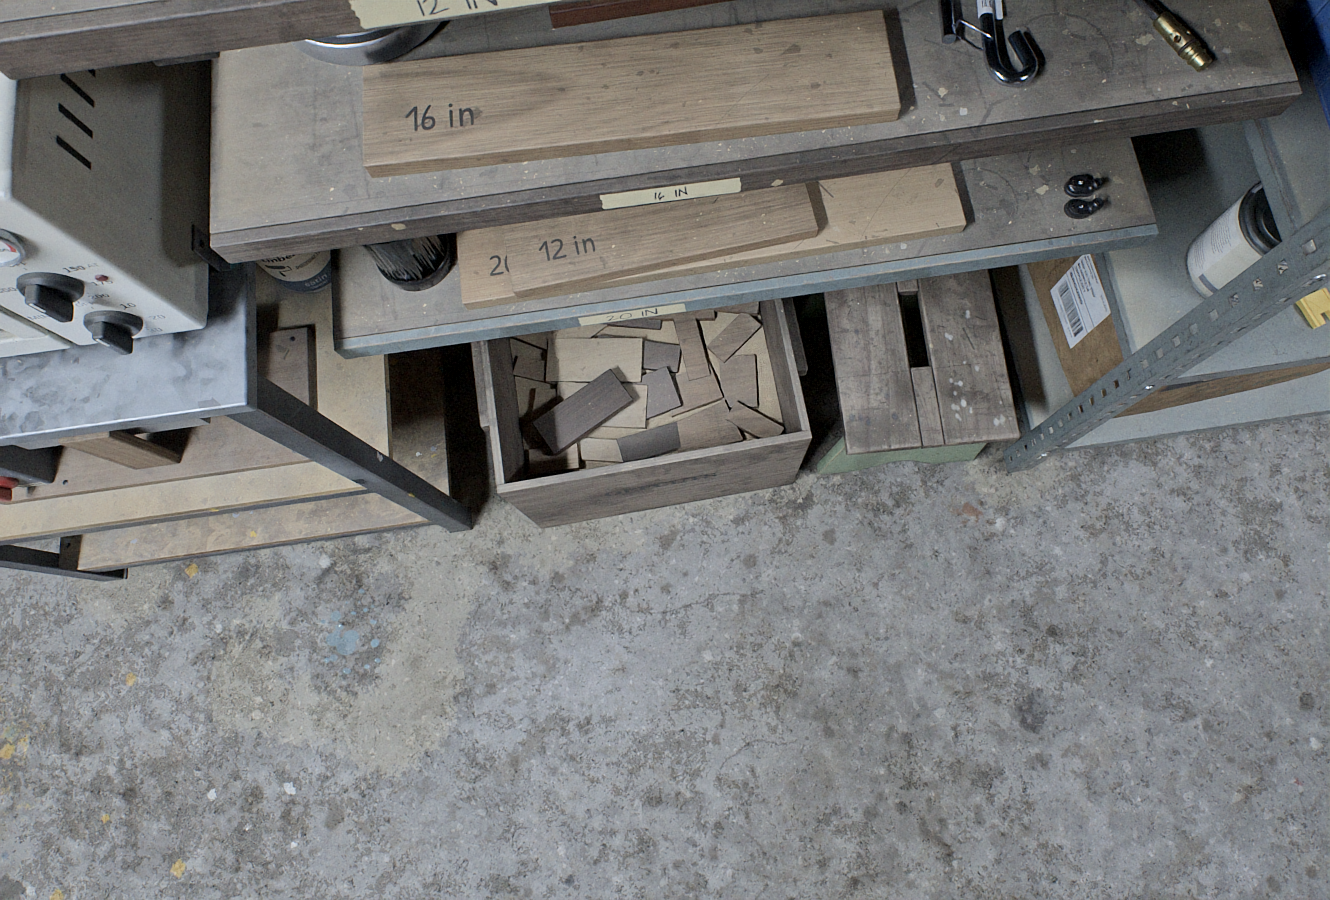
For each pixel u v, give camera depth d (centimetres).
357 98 71.4
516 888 140.2
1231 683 145.0
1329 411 143.4
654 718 146.4
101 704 149.8
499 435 126.3
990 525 153.1
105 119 67.9
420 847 142.3
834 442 157.9
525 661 149.5
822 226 90.2
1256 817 139.6
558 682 148.4
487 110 68.5
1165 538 151.5
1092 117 68.8
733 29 69.8
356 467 106.7
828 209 90.7
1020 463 148.8
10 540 119.3
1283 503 152.5
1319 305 108.3
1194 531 151.7
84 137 65.0
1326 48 79.4
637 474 127.4
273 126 70.9
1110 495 153.8
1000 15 70.8
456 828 142.9
